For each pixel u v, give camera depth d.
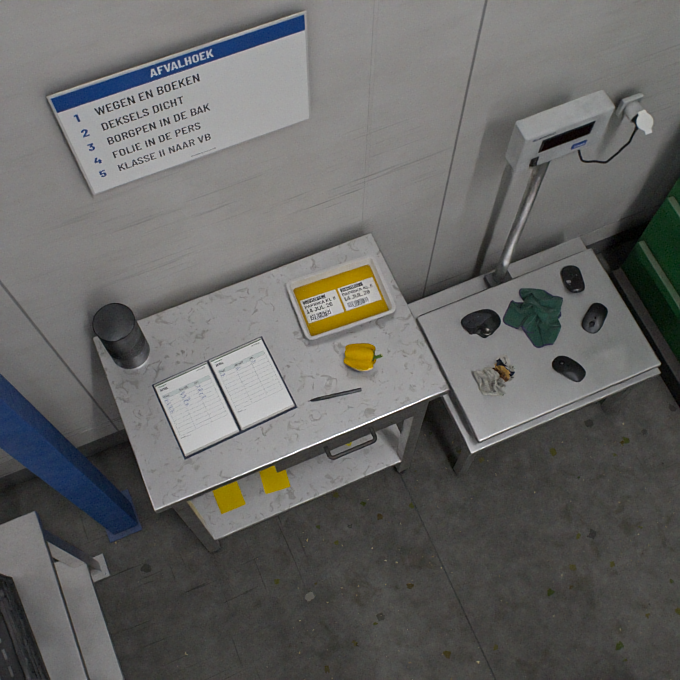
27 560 2.355
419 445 3.251
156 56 1.602
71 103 1.584
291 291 2.396
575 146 2.234
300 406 2.308
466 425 2.833
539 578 3.080
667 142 2.867
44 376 2.531
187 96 1.693
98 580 3.067
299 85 1.801
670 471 3.223
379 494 3.184
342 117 2.006
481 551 3.113
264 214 2.240
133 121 1.693
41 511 3.153
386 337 2.381
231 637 3.001
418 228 2.676
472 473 3.215
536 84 2.222
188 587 3.060
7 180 1.733
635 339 2.866
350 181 2.269
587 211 3.110
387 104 2.033
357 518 3.152
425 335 2.868
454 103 2.145
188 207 2.073
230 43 1.614
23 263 2.001
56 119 1.640
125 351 2.228
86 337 2.429
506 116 2.301
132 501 3.168
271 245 2.397
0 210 1.805
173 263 2.270
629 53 2.274
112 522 2.976
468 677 2.960
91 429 3.015
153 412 2.299
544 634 3.012
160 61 1.583
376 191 2.370
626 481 3.208
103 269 2.159
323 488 2.988
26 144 1.666
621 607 3.047
